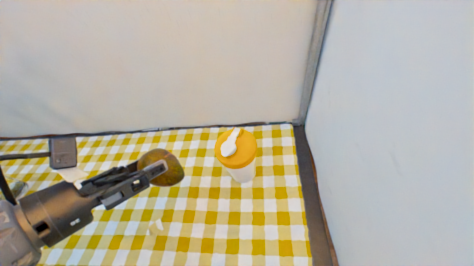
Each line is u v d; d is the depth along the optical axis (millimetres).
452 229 141
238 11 365
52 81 529
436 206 152
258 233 440
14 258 188
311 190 487
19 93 573
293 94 541
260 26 386
